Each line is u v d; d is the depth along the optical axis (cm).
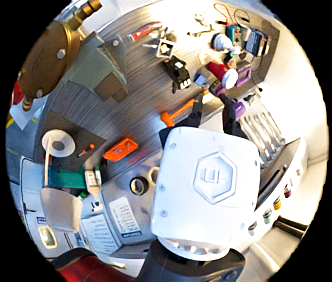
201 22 16.2
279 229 16.9
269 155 37.8
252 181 6.0
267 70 41.1
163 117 50.6
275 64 28.9
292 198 22.3
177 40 22.6
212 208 5.9
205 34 21.9
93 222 61.6
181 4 10.4
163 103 46.5
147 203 56.5
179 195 6.8
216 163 7.4
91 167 57.9
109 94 19.6
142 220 52.1
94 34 6.3
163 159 8.6
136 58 23.4
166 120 50.4
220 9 10.6
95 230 58.6
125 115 40.9
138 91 34.5
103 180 68.8
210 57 32.4
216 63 32.5
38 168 72.6
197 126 10.9
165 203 6.8
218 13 12.6
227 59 33.4
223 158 7.4
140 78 30.3
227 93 60.1
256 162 6.7
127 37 15.6
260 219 32.0
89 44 7.3
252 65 43.3
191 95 50.5
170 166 8.1
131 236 49.9
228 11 10.3
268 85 50.1
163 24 15.4
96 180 60.3
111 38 13.6
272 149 40.2
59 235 49.7
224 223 5.1
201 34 21.1
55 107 17.5
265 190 26.4
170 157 8.4
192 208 6.2
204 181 7.0
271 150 40.4
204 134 8.7
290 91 27.2
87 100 25.2
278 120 43.1
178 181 7.3
